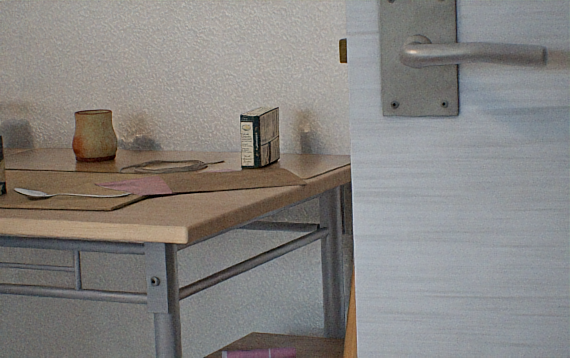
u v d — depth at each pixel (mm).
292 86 2841
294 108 2846
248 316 2951
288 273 2900
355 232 1365
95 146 2823
